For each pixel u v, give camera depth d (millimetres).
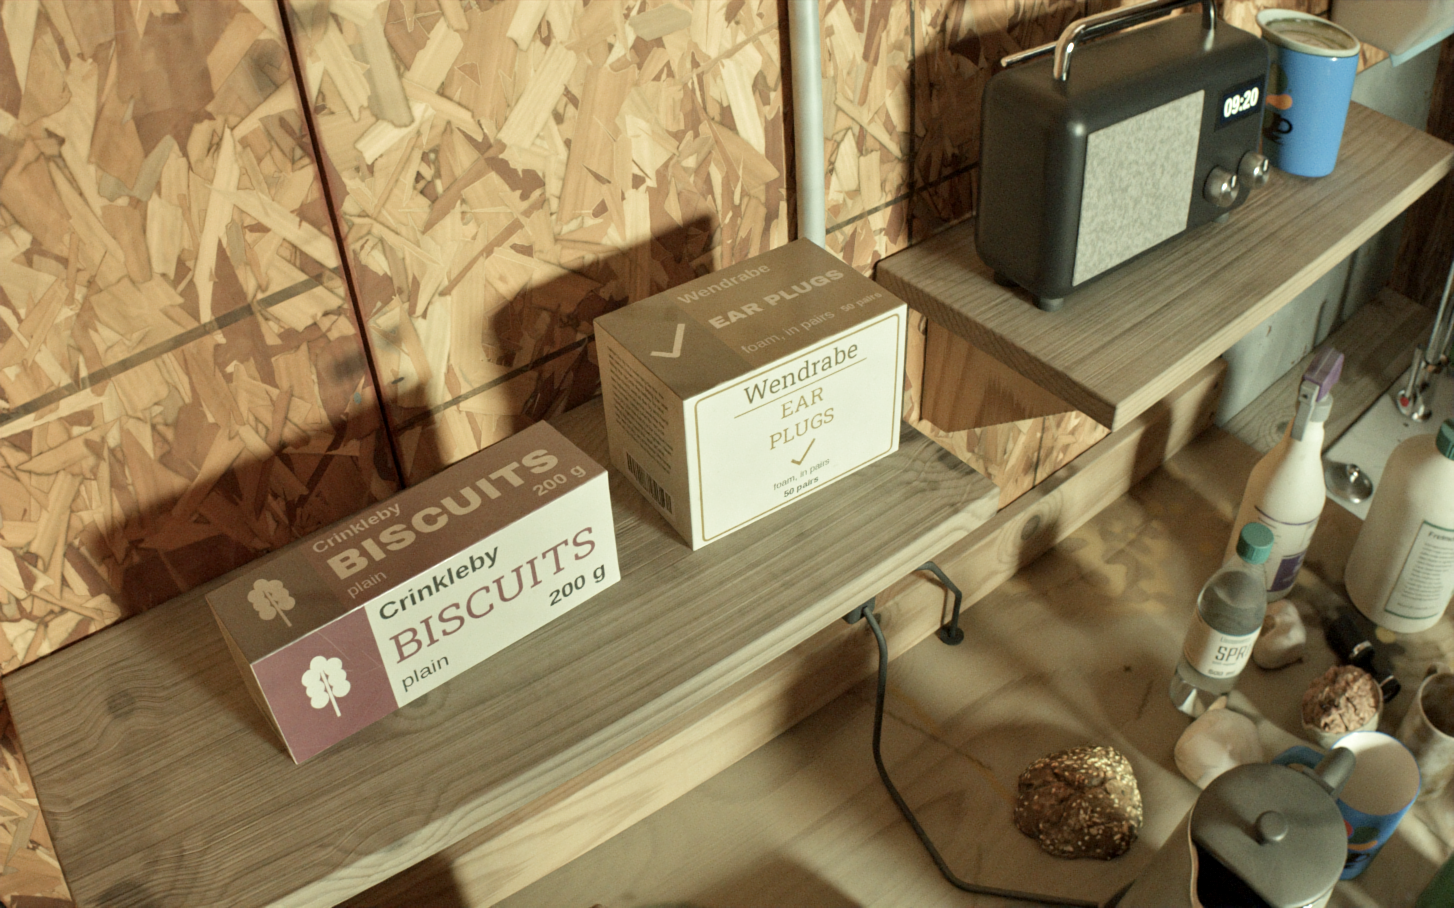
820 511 634
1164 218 730
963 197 839
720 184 714
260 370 618
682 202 706
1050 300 741
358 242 610
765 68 687
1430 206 1486
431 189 616
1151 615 1062
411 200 613
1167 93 672
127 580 638
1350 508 1160
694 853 959
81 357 562
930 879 895
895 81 746
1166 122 679
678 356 593
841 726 1036
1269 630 967
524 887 957
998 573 1115
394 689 563
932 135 790
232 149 550
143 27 499
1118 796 881
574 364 725
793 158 733
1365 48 1117
